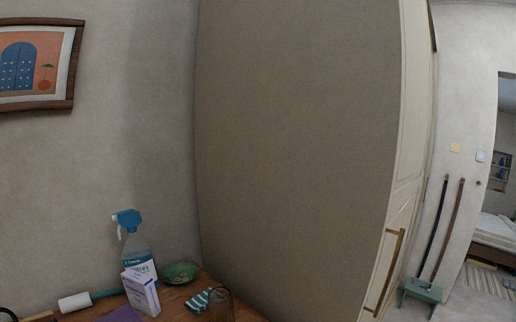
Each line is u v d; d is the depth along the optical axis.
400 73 0.246
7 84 0.213
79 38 0.303
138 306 0.503
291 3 0.318
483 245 2.114
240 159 0.545
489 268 2.078
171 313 0.525
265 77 0.421
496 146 3.050
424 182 1.541
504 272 1.960
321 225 0.421
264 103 0.443
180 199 0.727
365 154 0.325
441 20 1.002
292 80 0.379
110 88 0.443
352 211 0.367
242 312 0.558
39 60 0.254
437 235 1.574
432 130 1.382
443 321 1.408
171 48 0.525
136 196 0.602
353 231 0.375
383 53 0.251
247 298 0.691
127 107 0.500
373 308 0.692
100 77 0.409
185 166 0.707
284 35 0.356
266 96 0.434
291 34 0.345
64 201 0.433
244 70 0.458
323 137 0.370
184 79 0.599
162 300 0.570
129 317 0.480
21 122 0.286
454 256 1.488
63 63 0.306
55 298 0.441
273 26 0.365
